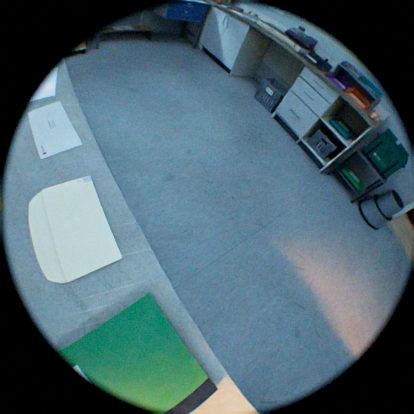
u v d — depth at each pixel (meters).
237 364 0.988
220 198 1.514
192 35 2.718
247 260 1.330
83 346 0.258
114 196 0.423
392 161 1.668
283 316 1.216
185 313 0.359
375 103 1.655
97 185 0.421
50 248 0.328
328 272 1.527
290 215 1.688
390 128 1.821
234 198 1.563
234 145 1.895
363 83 1.612
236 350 1.025
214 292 1.150
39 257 0.313
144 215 1.236
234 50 2.394
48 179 0.386
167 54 2.436
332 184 2.192
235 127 2.054
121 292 0.339
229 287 1.196
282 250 1.474
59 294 0.299
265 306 1.211
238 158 1.819
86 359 0.250
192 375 0.290
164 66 2.236
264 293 1.253
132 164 1.390
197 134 1.789
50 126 0.447
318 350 1.169
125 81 1.844
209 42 2.647
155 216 1.258
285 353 1.098
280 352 1.092
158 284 0.368
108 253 0.357
